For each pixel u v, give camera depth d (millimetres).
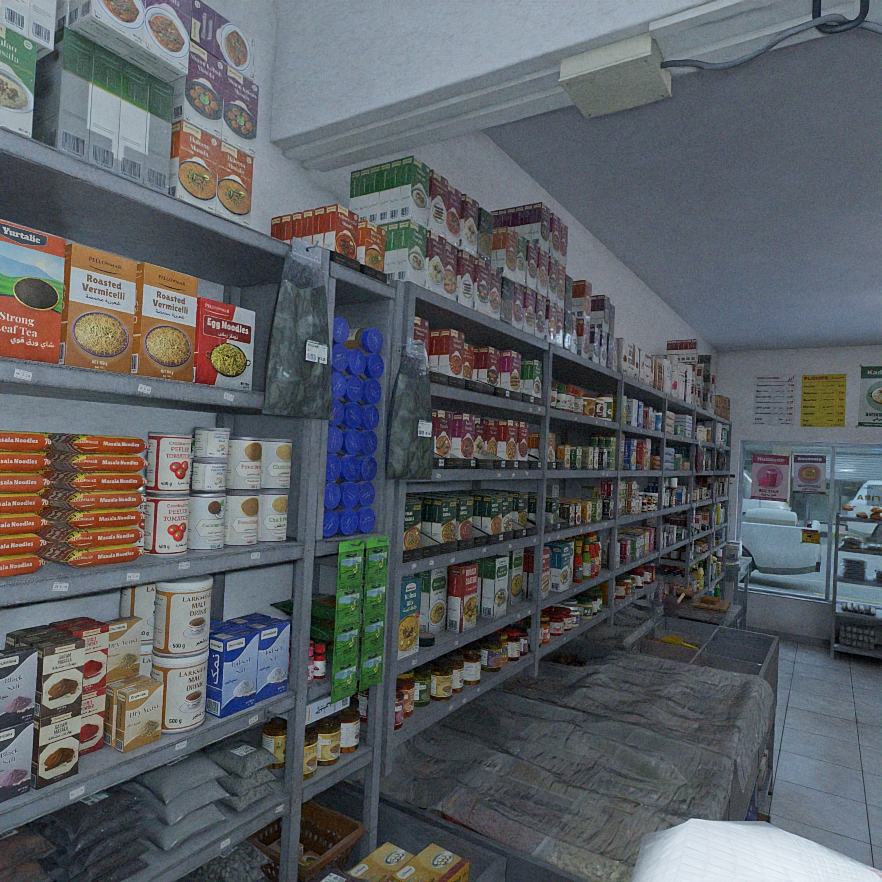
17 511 900
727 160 2705
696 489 5025
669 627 3906
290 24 1612
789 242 3648
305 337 1220
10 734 903
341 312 1665
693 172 2832
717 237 3625
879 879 178
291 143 1635
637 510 3556
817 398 6711
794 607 6759
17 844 940
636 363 3488
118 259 1017
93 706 1049
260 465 1269
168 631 1131
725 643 3408
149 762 1065
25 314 898
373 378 1551
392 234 1690
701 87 2191
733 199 3098
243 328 1228
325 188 1818
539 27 1226
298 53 1592
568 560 2683
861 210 3153
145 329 1050
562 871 1462
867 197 3001
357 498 1515
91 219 1101
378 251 1571
